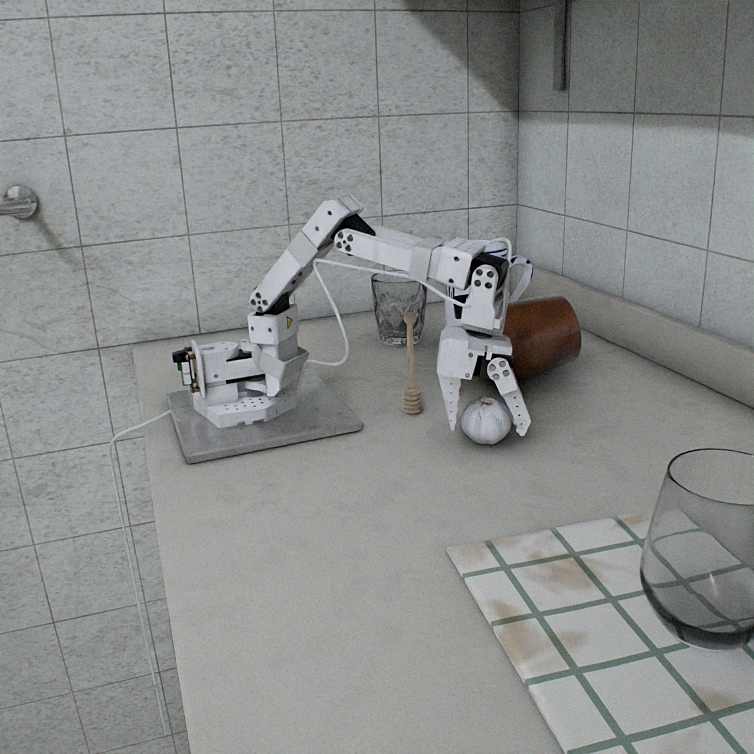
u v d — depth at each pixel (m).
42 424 1.078
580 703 0.408
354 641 0.470
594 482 0.650
